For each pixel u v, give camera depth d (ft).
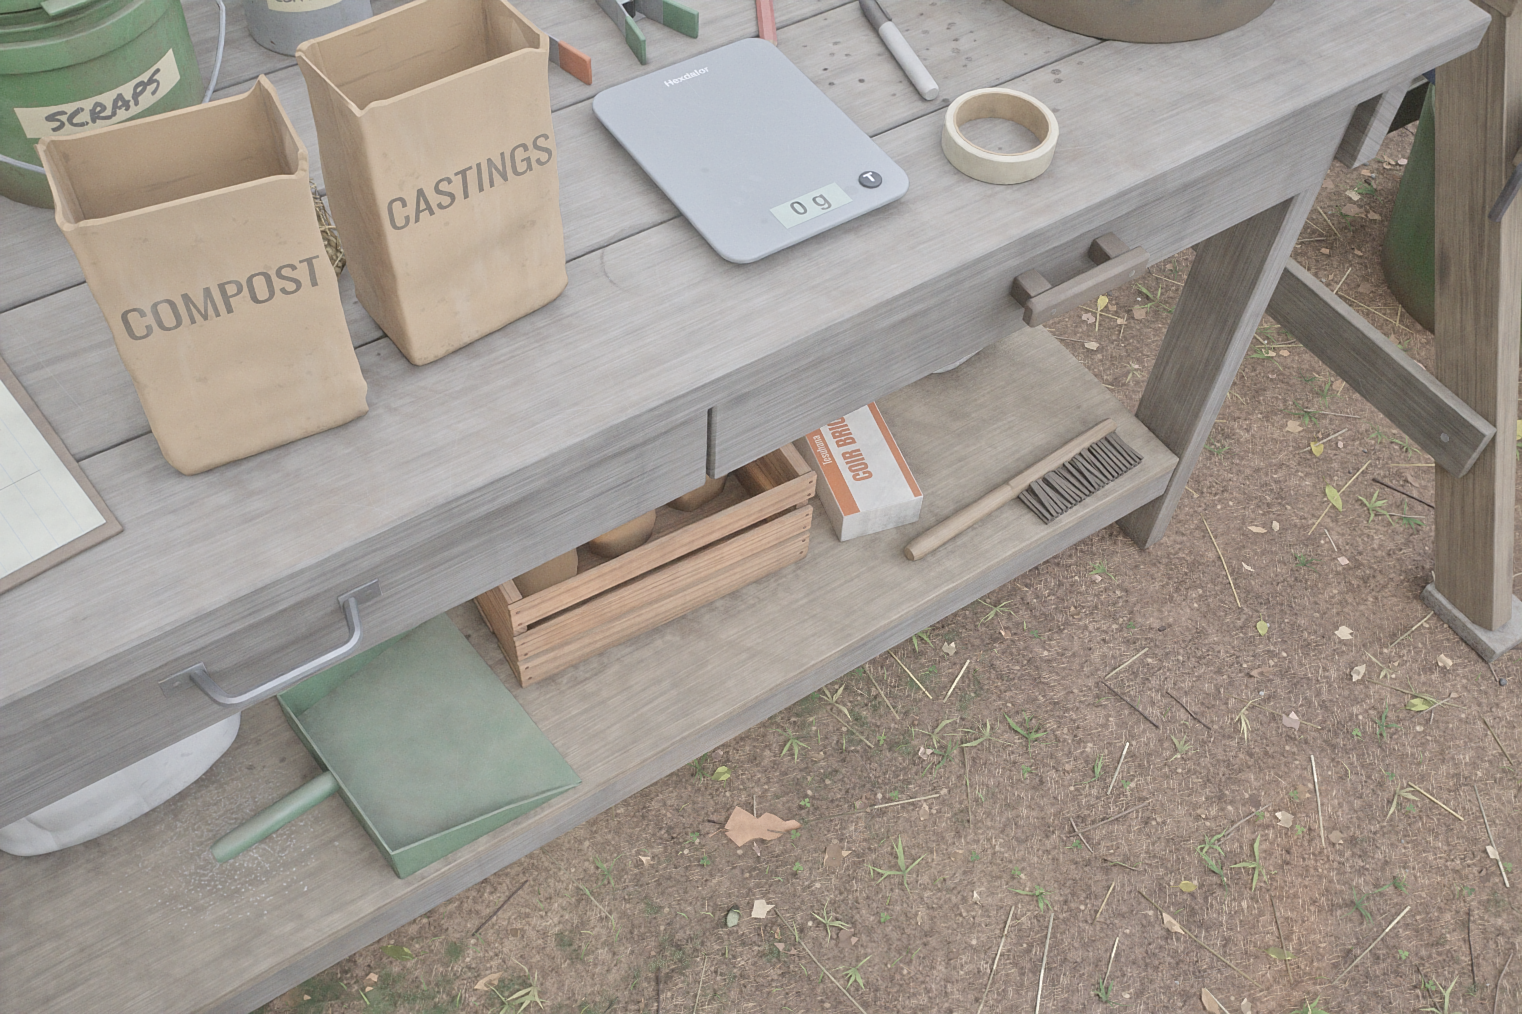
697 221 3.614
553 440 3.266
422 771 5.056
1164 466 6.024
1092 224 3.897
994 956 5.454
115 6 3.294
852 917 5.515
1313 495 6.812
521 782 5.049
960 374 6.268
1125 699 6.105
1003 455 6.016
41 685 2.857
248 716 5.159
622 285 3.558
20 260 3.510
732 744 5.915
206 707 3.407
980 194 3.812
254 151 2.914
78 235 2.579
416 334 3.263
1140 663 6.232
